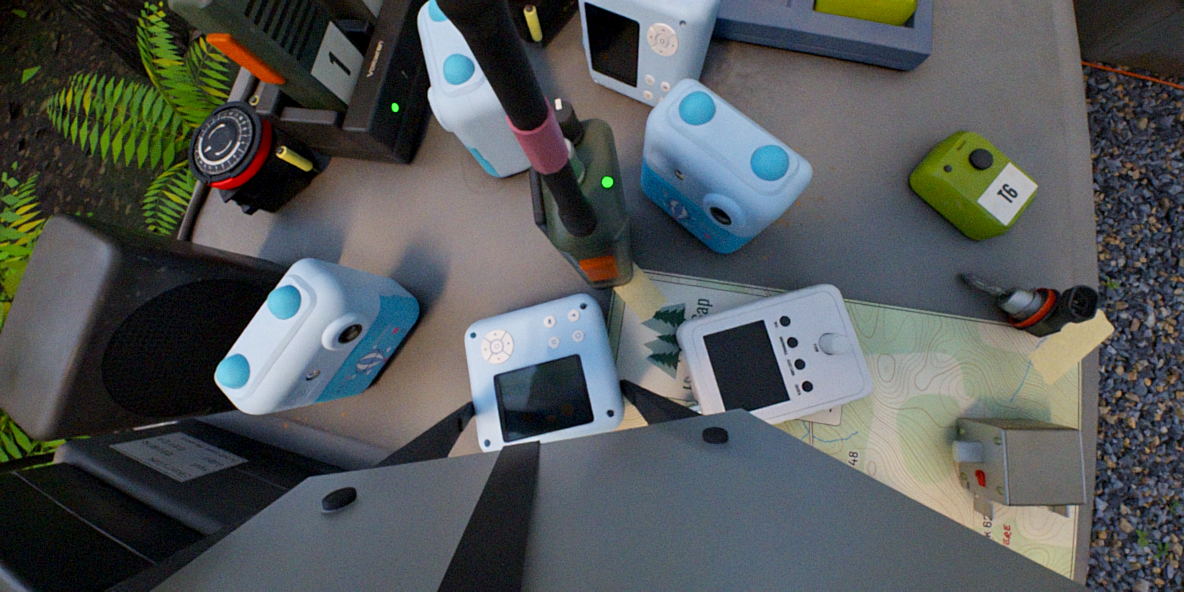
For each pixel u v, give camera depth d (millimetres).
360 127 219
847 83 248
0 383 135
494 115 186
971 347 212
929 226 227
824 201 236
